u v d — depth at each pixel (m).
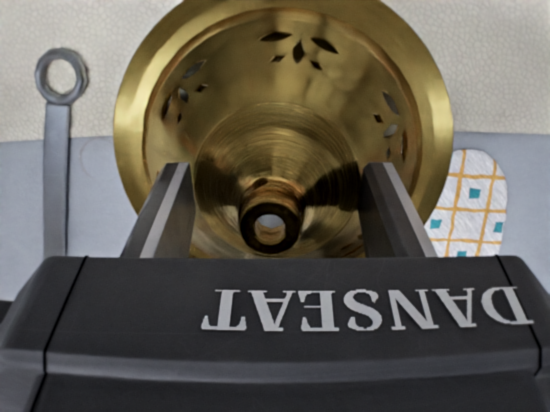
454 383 0.062
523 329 0.066
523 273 0.076
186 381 0.063
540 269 0.336
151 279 0.076
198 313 0.070
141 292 0.074
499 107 0.286
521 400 0.059
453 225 0.321
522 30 0.265
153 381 0.063
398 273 0.077
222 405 0.060
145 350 0.065
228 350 0.065
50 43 0.280
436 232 0.324
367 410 0.059
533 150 0.299
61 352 0.063
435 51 0.275
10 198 0.329
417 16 0.267
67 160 0.315
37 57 0.284
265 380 0.063
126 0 0.269
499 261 0.079
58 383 0.062
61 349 0.064
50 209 0.322
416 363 0.063
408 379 0.063
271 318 0.069
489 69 0.277
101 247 0.342
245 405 0.060
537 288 0.074
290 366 0.063
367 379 0.063
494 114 0.288
